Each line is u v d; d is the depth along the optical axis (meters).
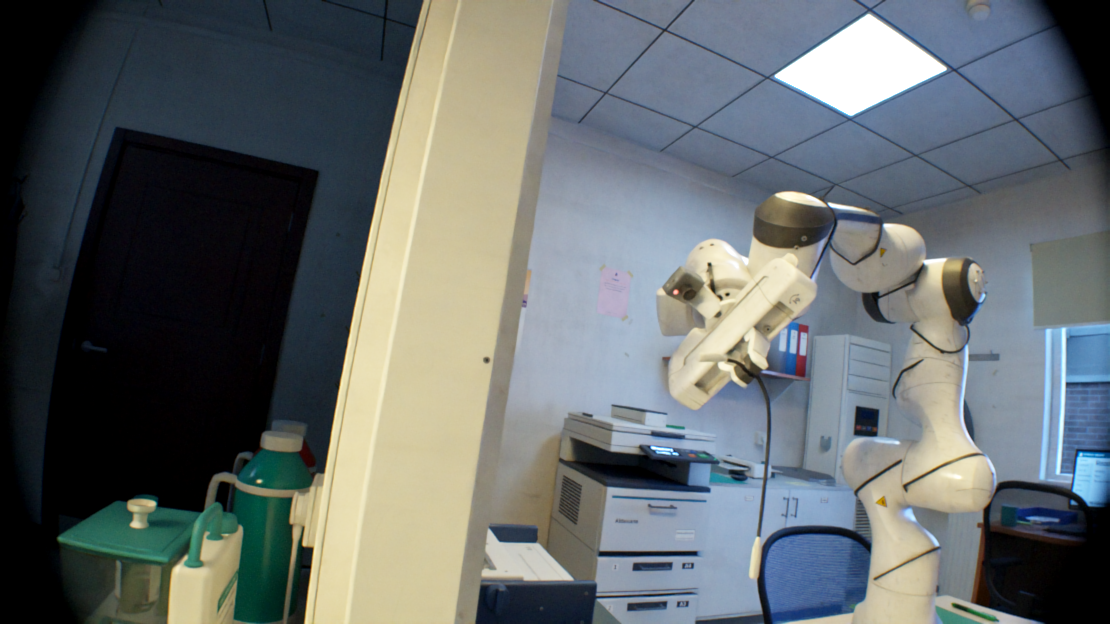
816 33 2.021
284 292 2.418
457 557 0.396
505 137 0.440
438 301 0.407
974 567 2.611
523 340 2.864
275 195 2.449
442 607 0.388
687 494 2.384
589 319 3.028
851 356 3.343
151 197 2.231
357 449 0.417
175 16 2.306
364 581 0.368
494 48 0.444
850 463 0.859
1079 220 2.439
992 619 0.967
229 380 2.307
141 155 2.222
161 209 2.241
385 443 0.384
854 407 3.311
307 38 2.526
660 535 2.313
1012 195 2.859
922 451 0.767
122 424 2.107
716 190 3.464
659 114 2.868
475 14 0.440
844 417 3.281
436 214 0.413
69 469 1.996
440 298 0.408
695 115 2.820
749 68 2.330
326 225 2.530
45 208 2.031
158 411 2.173
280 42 2.503
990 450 2.758
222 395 2.290
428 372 0.400
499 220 0.432
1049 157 2.456
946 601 1.119
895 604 0.736
